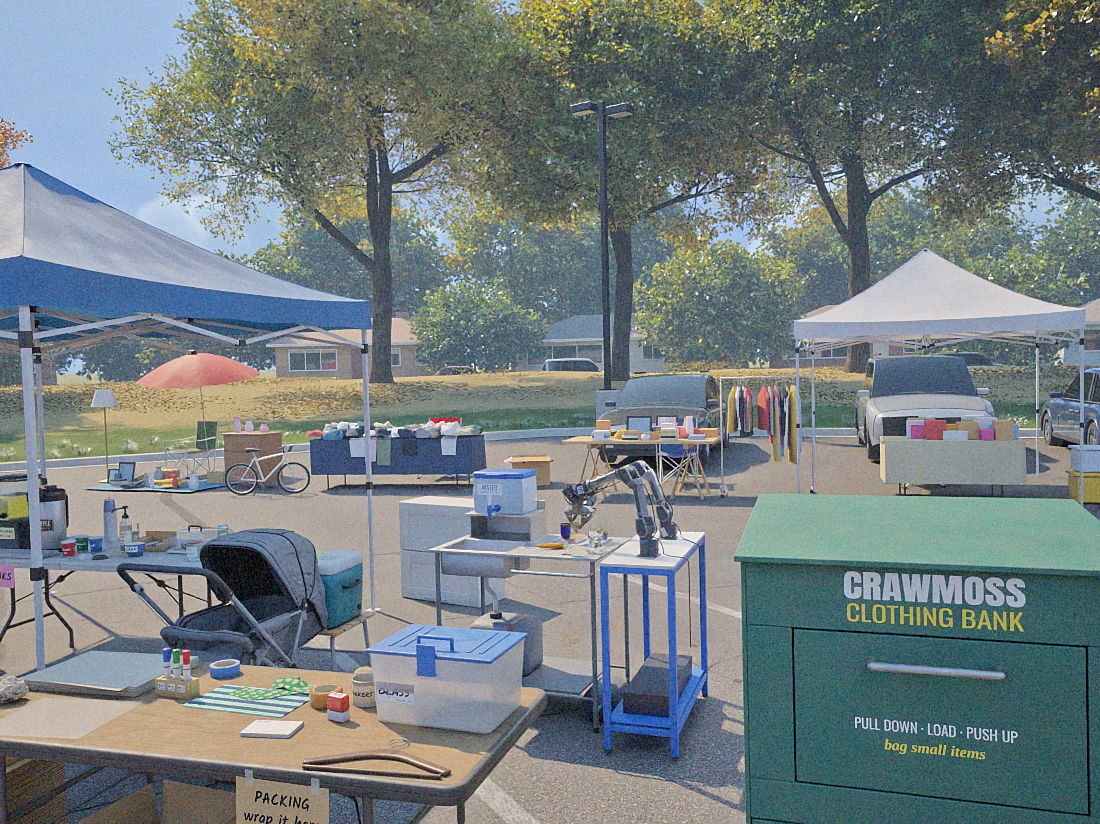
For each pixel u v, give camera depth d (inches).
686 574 315.02
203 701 119.43
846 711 85.89
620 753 171.13
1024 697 81.46
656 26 1139.48
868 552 86.29
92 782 165.85
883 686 84.82
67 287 168.16
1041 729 81.21
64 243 198.12
